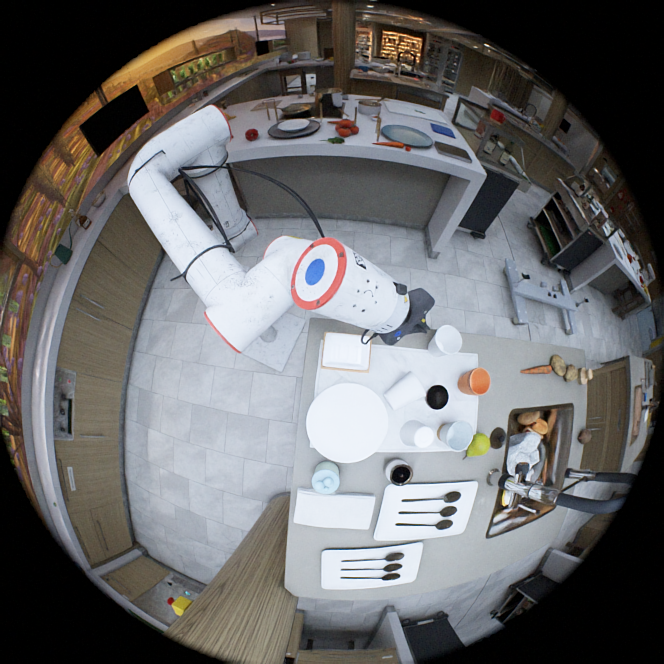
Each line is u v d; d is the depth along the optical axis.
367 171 1.313
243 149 0.929
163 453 1.374
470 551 0.444
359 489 0.542
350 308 0.241
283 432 1.430
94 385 1.085
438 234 1.510
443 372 0.620
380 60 1.958
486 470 0.531
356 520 0.494
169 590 0.679
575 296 1.655
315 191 1.548
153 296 1.735
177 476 1.327
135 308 1.532
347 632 0.821
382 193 1.492
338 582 0.440
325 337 0.607
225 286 0.280
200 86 1.441
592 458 0.755
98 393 1.121
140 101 0.696
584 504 0.140
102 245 1.032
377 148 0.899
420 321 0.388
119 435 1.343
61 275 0.805
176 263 0.285
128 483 1.272
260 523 0.860
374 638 0.690
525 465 0.393
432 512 0.494
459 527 0.476
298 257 0.273
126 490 1.248
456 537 0.471
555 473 0.530
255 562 0.522
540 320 1.586
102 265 1.081
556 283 1.696
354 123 0.938
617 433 0.553
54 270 0.788
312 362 0.639
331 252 0.224
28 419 0.484
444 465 0.548
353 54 1.442
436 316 1.614
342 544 0.492
